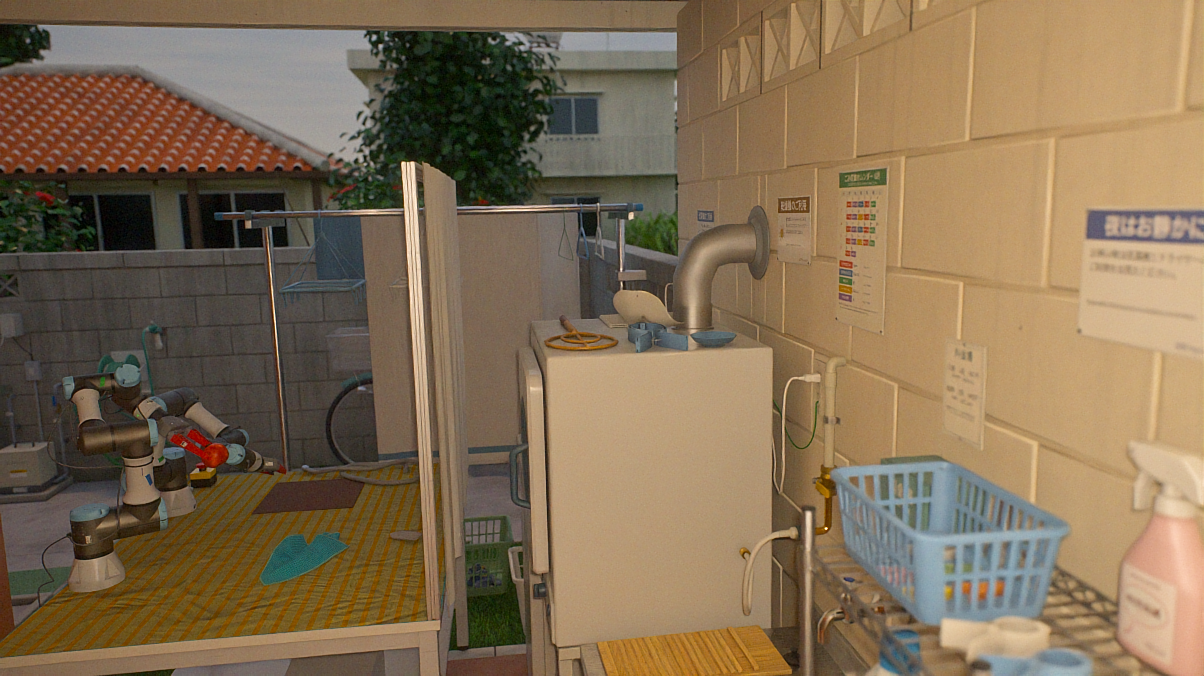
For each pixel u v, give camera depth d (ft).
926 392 4.844
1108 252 3.369
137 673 11.196
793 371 6.880
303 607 7.179
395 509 9.461
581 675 9.265
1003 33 3.995
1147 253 3.177
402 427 12.655
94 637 6.792
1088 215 3.469
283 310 19.205
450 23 10.010
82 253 18.443
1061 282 3.663
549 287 13.398
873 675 3.764
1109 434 3.426
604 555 6.578
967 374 4.365
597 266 18.550
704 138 9.306
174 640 6.697
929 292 4.733
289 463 12.531
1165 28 3.080
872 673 3.806
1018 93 3.902
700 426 6.524
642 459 6.502
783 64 7.158
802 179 6.518
